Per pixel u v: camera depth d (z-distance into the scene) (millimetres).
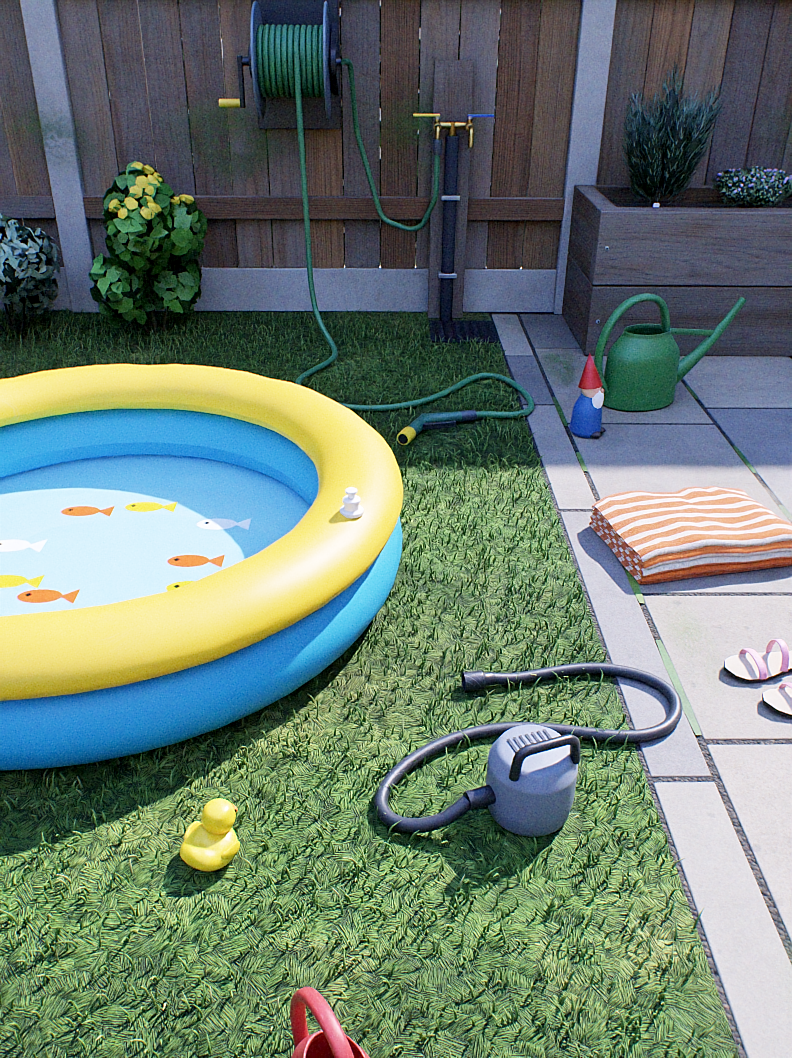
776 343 2866
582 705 1465
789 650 1589
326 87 2606
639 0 2797
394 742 1389
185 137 2975
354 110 2843
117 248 2754
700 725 1424
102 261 2831
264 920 1120
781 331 2847
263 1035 996
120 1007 1005
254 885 1164
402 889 1161
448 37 2844
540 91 2920
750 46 2866
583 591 1714
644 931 1111
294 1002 890
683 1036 999
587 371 2282
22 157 2998
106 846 1216
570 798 1221
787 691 1477
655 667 1547
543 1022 1011
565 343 2984
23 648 1213
